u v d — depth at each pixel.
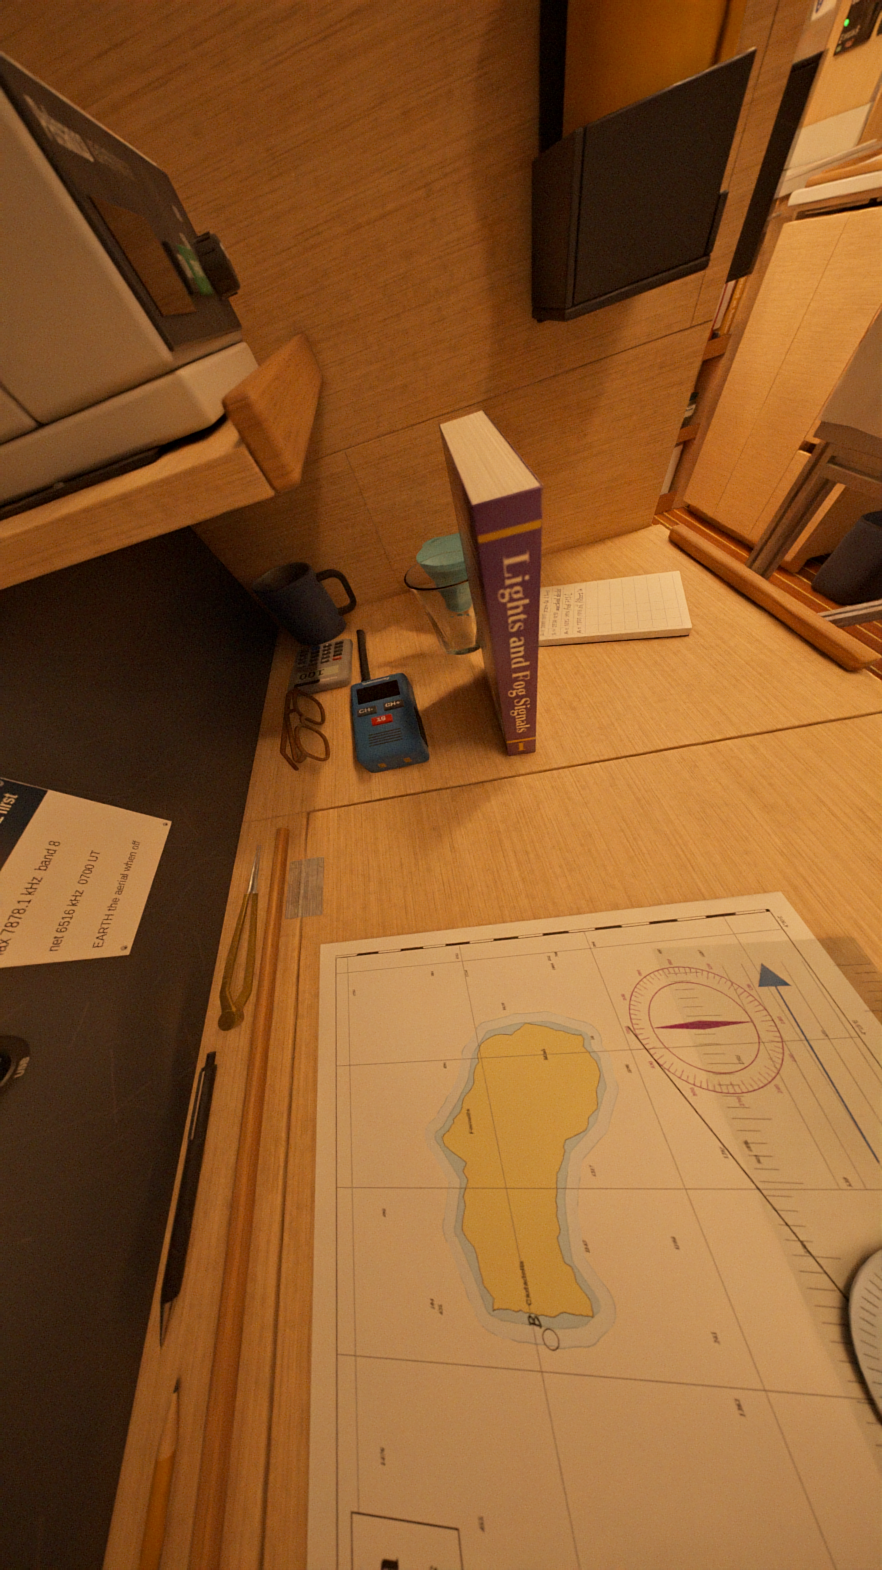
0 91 0.086
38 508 0.153
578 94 0.180
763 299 1.139
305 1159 0.188
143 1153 0.186
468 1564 0.119
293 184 0.219
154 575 0.315
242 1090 0.212
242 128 0.202
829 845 0.210
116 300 0.114
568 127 0.191
